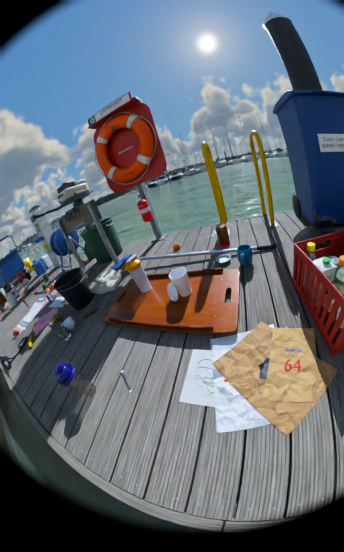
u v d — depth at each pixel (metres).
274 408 0.300
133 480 0.129
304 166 0.896
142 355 0.583
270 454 0.181
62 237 1.751
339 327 0.341
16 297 1.532
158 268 1.208
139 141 1.197
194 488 0.121
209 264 1.071
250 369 0.438
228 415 0.322
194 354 0.548
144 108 1.106
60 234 1.719
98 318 0.850
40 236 1.911
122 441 0.257
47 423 0.235
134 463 0.188
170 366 0.520
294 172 1.130
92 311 0.900
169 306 0.772
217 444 0.246
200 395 0.400
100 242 1.518
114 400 0.400
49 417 0.266
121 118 1.078
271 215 1.262
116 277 1.228
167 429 0.305
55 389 0.408
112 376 0.499
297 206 1.276
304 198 1.081
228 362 0.484
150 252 1.516
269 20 0.507
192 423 0.318
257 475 0.133
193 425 0.311
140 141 1.186
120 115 1.146
